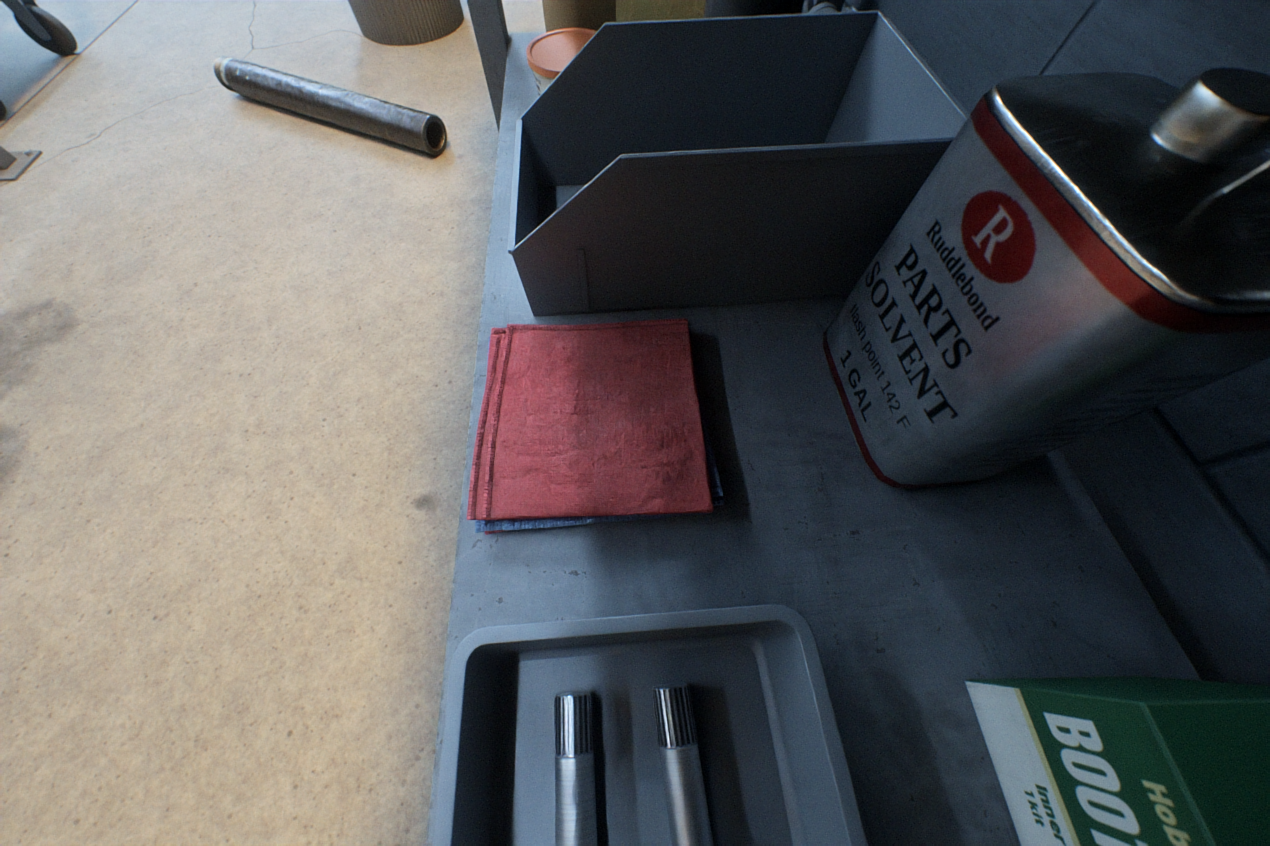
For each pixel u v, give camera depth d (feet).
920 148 0.995
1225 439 1.083
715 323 1.406
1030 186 0.668
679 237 1.180
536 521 1.050
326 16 4.036
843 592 1.017
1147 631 0.972
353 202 2.739
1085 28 1.323
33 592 1.650
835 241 1.231
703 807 0.775
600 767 0.856
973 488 1.134
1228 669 1.105
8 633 1.583
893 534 1.079
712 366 1.326
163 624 1.592
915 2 1.984
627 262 1.246
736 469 1.165
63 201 2.773
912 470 1.026
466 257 2.493
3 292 2.398
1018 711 0.802
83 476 1.873
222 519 1.777
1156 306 0.540
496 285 1.496
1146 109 0.655
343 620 1.593
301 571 1.676
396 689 1.488
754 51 1.369
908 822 0.822
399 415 2.001
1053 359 0.665
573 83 1.413
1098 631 0.973
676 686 0.862
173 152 3.019
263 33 3.881
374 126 2.893
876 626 0.982
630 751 0.868
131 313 2.315
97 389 2.086
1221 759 0.580
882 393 1.057
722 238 1.193
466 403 2.028
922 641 0.967
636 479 1.065
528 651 0.942
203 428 1.979
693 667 0.936
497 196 1.726
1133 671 0.935
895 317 0.992
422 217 2.663
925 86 1.142
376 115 2.846
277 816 1.333
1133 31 1.209
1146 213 0.566
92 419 2.007
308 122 3.183
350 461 1.894
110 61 3.660
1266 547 1.027
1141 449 1.255
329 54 3.680
